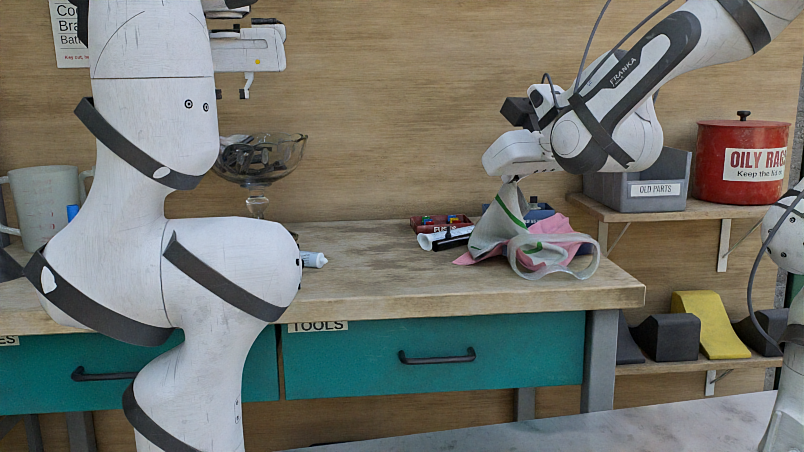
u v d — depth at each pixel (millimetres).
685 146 1611
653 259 1673
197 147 609
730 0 786
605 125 880
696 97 1585
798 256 757
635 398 1761
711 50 809
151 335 650
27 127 1480
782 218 733
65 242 616
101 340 1080
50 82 1462
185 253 615
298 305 1038
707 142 1461
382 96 1526
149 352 1091
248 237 639
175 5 578
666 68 821
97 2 570
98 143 605
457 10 1495
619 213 1381
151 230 629
